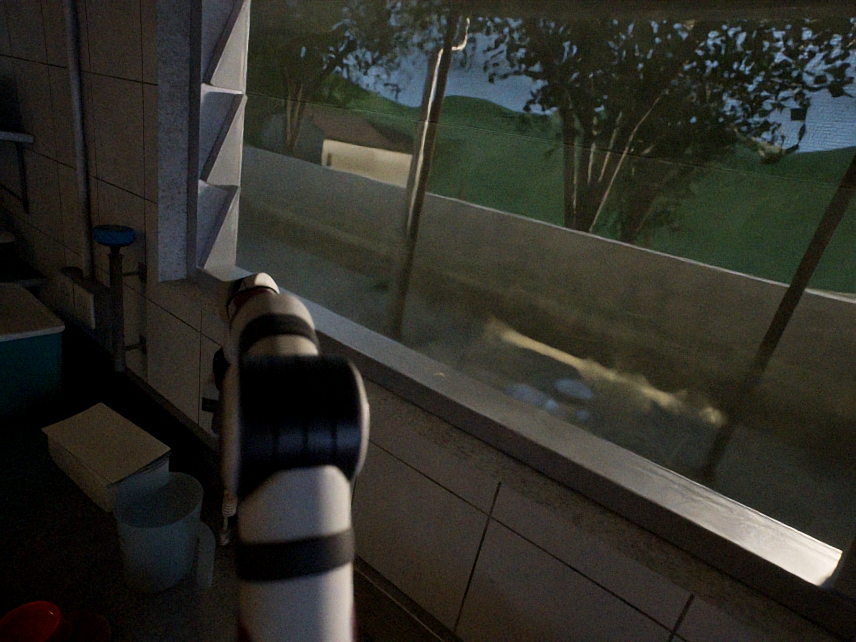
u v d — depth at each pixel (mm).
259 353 254
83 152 959
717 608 412
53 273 1205
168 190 848
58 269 1180
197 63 792
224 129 846
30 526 746
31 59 1040
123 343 929
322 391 219
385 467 621
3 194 1312
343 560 207
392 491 622
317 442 211
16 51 1077
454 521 569
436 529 588
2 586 655
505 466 549
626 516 499
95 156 952
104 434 873
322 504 208
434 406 625
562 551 490
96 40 864
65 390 1084
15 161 1213
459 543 570
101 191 965
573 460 525
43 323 963
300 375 222
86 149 970
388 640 654
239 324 295
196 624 650
